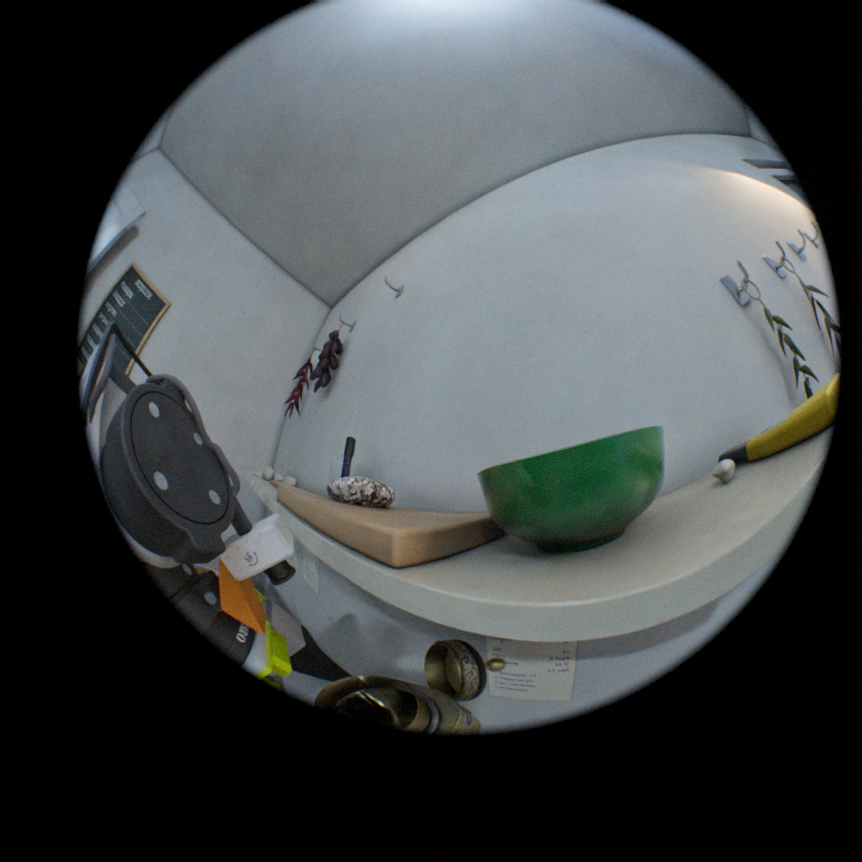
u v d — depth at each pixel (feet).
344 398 1.794
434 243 2.605
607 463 0.225
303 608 0.636
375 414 1.396
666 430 0.474
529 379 0.904
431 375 1.275
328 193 2.539
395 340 1.759
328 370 2.166
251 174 1.735
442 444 0.976
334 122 1.576
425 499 0.854
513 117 1.757
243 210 2.220
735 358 0.356
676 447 0.423
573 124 1.674
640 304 0.736
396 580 0.182
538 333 0.998
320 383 1.987
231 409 2.048
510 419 0.857
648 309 0.702
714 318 0.467
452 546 0.317
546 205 1.622
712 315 0.477
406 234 3.349
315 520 0.353
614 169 1.372
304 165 2.020
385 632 0.430
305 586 0.797
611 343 0.753
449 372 1.204
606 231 1.053
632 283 0.802
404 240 3.439
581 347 0.830
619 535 0.225
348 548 0.270
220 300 2.180
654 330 0.651
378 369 1.679
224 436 1.793
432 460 0.956
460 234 2.278
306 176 2.188
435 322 1.550
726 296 0.436
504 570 0.214
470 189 2.753
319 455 1.585
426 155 2.283
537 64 0.916
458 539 0.339
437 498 0.828
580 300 0.945
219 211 1.959
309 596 0.717
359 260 3.675
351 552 0.251
